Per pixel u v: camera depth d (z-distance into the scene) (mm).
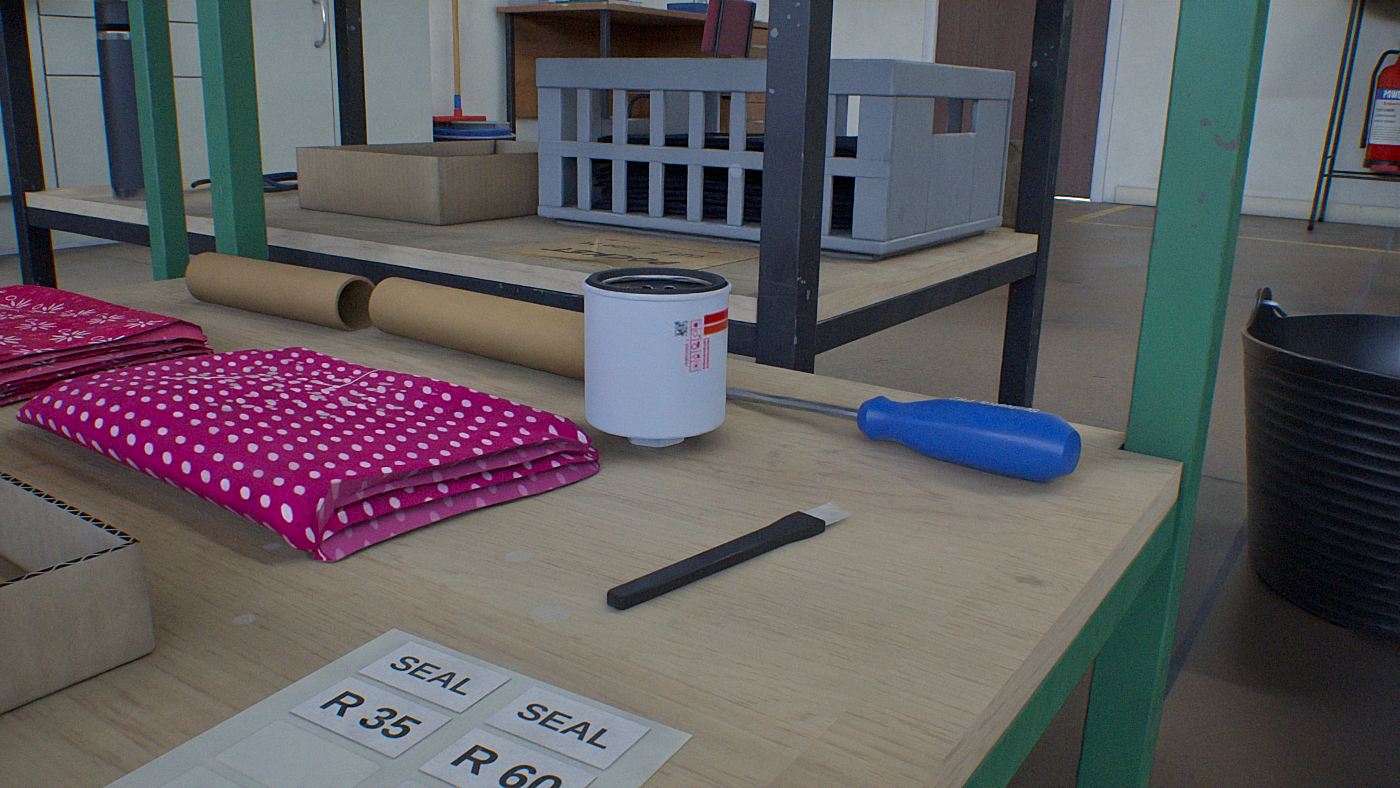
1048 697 349
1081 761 556
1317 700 778
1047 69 1118
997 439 456
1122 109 4566
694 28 5015
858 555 386
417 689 291
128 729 269
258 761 258
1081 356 1831
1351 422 830
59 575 279
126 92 1257
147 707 279
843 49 5249
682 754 267
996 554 389
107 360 583
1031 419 453
